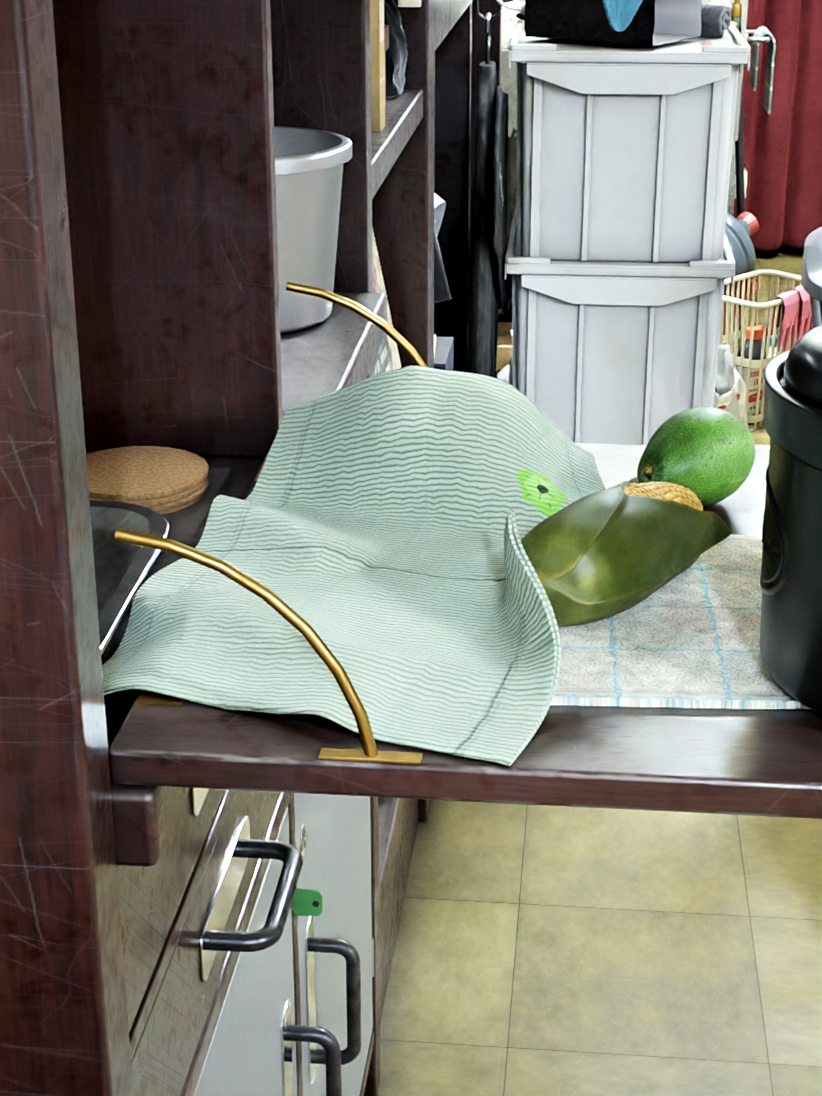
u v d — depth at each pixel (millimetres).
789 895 2377
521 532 1008
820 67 5581
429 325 2293
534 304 2900
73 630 727
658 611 921
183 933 969
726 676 851
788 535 796
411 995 2176
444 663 847
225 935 1029
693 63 2727
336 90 1579
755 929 2304
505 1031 2111
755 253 5884
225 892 1073
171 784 796
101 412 1212
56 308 685
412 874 2425
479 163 2611
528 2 2810
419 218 2219
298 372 1403
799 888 2393
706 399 2948
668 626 904
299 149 1572
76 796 754
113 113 1134
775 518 806
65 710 739
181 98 1127
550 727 813
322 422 1080
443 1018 2134
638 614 917
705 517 936
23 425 692
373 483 1042
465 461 1019
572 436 2992
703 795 772
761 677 850
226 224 1154
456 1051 2077
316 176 1462
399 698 825
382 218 2224
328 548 967
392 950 2237
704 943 2276
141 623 924
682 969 2224
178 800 848
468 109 2921
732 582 956
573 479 1059
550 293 2872
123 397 1206
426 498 1028
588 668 859
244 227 1154
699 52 2717
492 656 863
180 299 1176
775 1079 2030
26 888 774
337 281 1644
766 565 824
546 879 2413
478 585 944
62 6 1112
